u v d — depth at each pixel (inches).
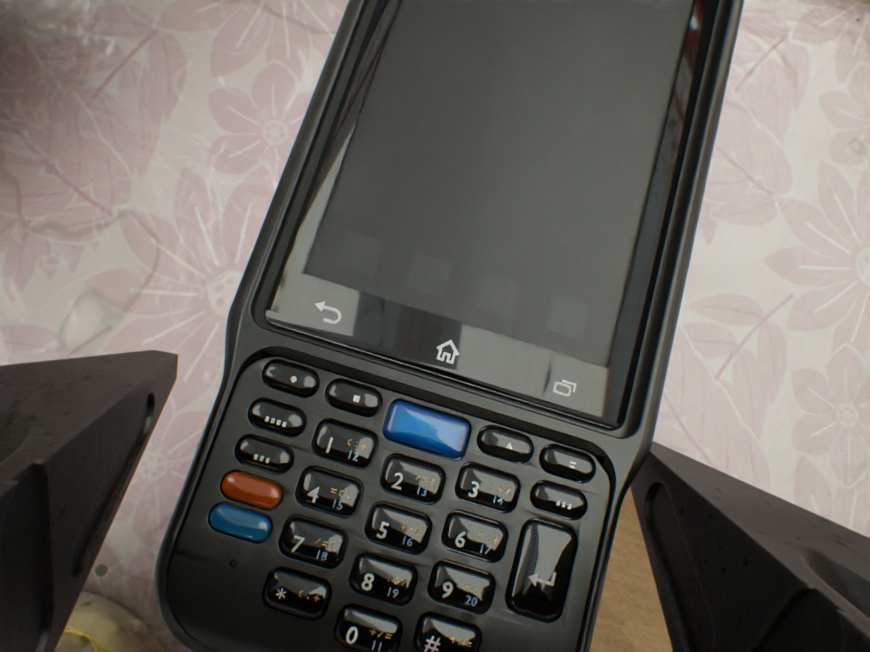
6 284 8.93
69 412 3.21
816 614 3.00
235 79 9.79
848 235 10.92
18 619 2.81
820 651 2.94
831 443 10.35
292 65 9.95
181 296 9.24
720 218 10.63
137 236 9.27
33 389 3.40
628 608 7.40
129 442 3.95
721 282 10.47
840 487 10.26
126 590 8.61
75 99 9.41
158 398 4.30
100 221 9.22
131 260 9.21
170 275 9.26
